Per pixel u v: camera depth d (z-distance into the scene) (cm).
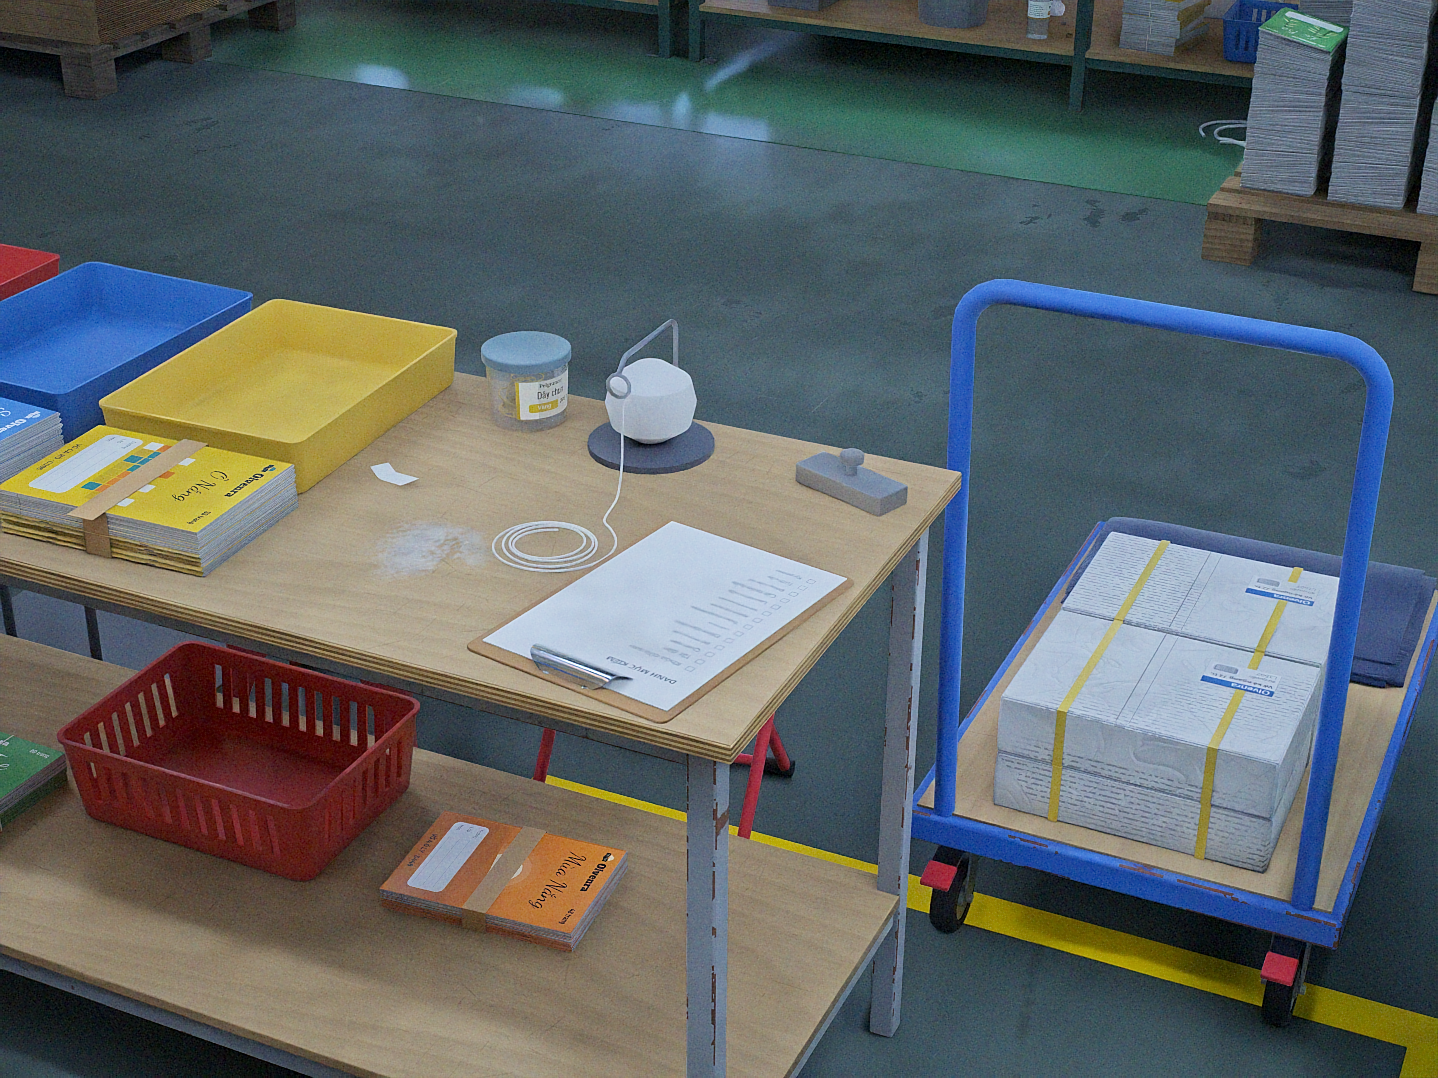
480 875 250.1
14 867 255.3
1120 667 270.8
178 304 263.8
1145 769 259.7
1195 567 294.9
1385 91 490.8
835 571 210.7
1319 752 242.1
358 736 272.5
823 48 681.1
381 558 212.1
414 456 233.2
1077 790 265.2
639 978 238.3
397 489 225.9
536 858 253.2
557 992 236.0
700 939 196.8
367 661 196.4
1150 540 301.9
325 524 218.6
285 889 252.1
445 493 225.2
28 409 228.0
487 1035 229.6
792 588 206.6
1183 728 258.2
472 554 213.1
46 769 267.2
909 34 631.9
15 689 291.2
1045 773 266.1
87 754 257.5
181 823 256.6
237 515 211.7
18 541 214.6
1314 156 504.2
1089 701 263.4
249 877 254.1
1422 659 306.0
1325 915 252.8
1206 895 257.4
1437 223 492.8
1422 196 497.6
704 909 195.1
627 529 218.3
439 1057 226.4
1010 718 265.2
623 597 204.7
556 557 212.3
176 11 648.8
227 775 272.6
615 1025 231.2
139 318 267.1
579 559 212.4
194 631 208.9
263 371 253.0
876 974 258.6
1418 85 487.3
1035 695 264.5
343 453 230.0
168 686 292.3
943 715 262.2
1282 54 497.9
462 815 260.9
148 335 262.6
